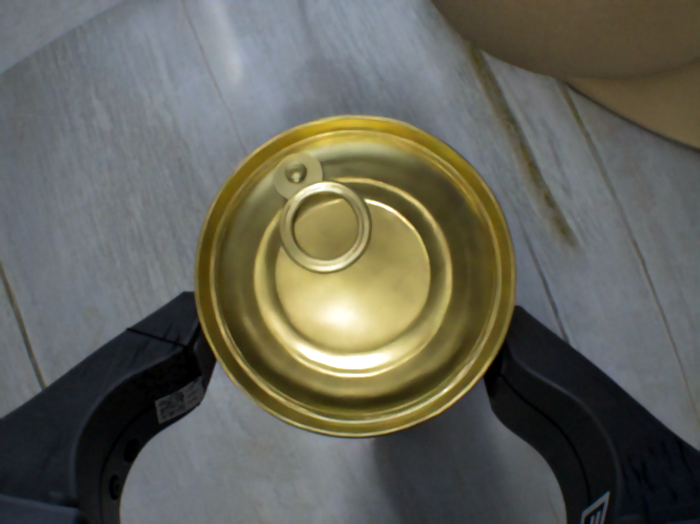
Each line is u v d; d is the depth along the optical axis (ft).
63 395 0.264
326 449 0.670
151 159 0.711
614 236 0.645
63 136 0.728
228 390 0.686
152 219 0.707
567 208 0.653
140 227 0.708
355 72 0.688
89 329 0.710
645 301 0.637
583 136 0.654
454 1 0.619
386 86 0.683
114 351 0.303
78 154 0.724
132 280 0.706
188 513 0.684
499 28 0.598
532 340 0.334
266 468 0.676
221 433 0.684
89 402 0.261
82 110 0.727
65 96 0.731
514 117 0.664
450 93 0.674
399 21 0.685
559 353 0.322
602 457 0.254
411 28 0.683
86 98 0.727
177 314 0.345
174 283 0.700
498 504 0.645
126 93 0.720
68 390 0.268
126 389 0.286
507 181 0.662
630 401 0.279
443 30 0.678
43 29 0.753
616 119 0.651
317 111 0.690
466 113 0.671
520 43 0.601
